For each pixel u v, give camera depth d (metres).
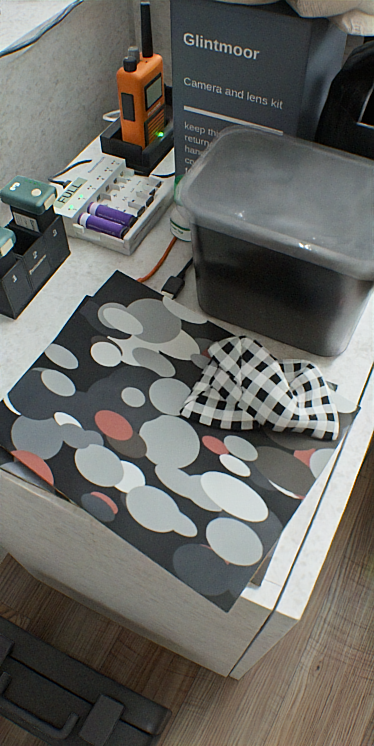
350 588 1.019
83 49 0.670
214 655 0.740
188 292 0.538
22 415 0.450
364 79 0.436
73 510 0.422
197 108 0.524
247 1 0.396
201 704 0.908
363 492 1.124
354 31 0.391
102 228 0.555
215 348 0.438
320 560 0.403
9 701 0.708
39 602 1.000
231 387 0.428
